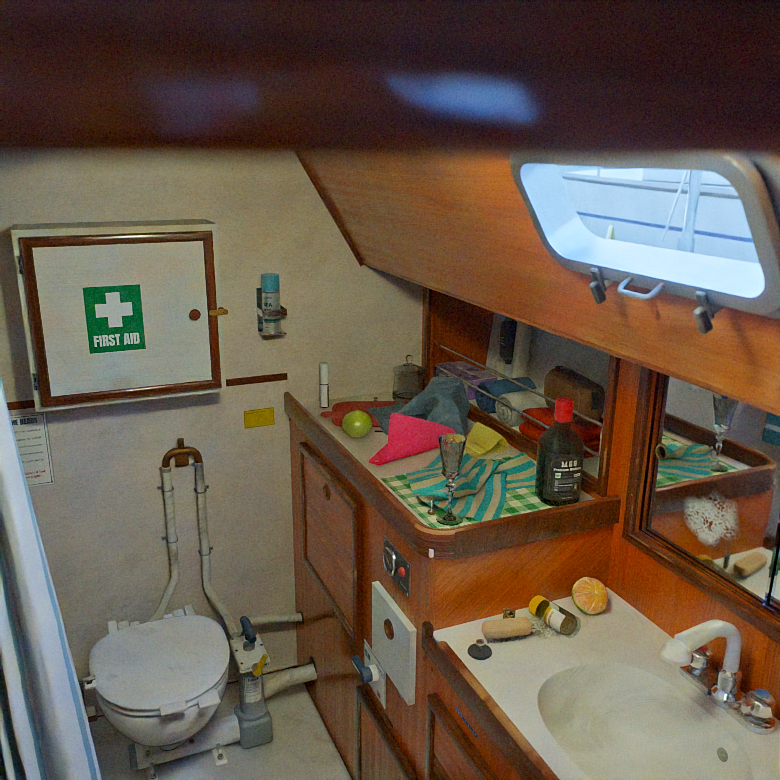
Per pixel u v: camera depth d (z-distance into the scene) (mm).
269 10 135
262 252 2124
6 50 122
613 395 1571
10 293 1908
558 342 2203
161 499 2211
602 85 165
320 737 2238
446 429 1932
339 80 143
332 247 2198
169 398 2137
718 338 1002
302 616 2410
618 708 1447
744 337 955
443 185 1431
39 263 1766
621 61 165
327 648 2196
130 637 2058
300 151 146
